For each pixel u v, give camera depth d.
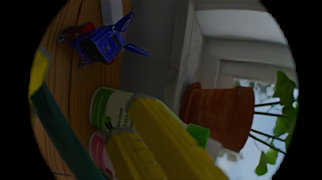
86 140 0.210
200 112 0.241
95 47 0.122
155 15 0.272
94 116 0.195
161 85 0.274
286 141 0.209
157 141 0.053
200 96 0.254
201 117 0.240
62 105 0.164
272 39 0.258
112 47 0.132
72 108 0.179
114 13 0.182
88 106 0.204
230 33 0.293
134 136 0.083
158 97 0.279
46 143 0.146
